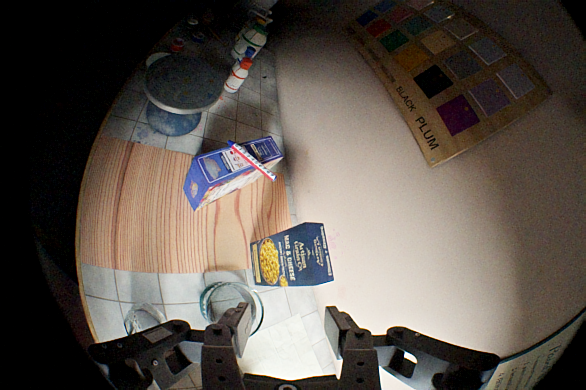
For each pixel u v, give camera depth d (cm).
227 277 32.4
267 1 89.8
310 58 65.8
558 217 12.1
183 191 32.9
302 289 44.8
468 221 26.0
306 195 54.5
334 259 44.3
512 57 18.1
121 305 11.8
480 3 20.7
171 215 28.8
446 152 29.6
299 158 59.2
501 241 20.7
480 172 25.6
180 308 21.5
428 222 31.2
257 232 43.4
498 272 19.5
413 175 34.8
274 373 25.2
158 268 22.1
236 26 101.5
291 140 63.8
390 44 39.7
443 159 29.9
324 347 38.4
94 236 12.8
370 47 44.8
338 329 7.1
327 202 48.8
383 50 41.6
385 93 41.5
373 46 44.1
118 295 12.4
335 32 58.5
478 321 18.8
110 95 63.9
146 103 30.0
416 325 27.2
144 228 23.0
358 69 48.3
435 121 31.6
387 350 5.5
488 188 24.2
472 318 19.9
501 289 17.9
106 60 53.8
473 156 26.8
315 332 39.7
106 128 19.5
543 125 15.6
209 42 55.6
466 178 27.4
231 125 51.0
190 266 27.5
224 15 68.2
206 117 44.7
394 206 36.6
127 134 24.5
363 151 43.7
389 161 38.9
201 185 26.7
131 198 22.6
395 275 33.4
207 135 43.2
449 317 23.3
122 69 72.7
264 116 64.4
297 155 60.2
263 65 79.4
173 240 27.1
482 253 22.8
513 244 18.8
